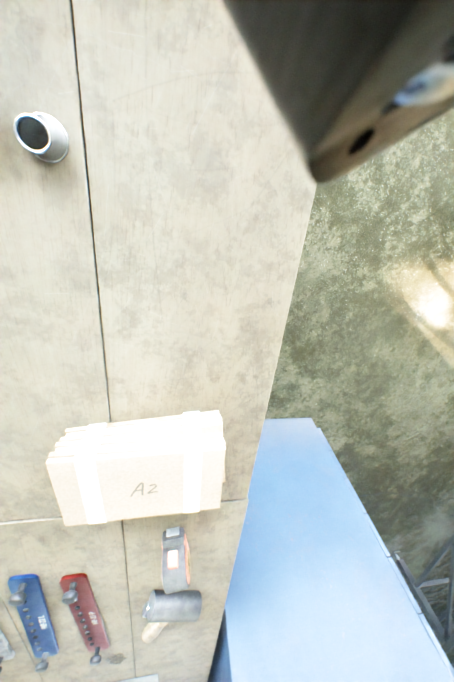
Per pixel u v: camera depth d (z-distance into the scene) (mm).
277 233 301
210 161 260
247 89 241
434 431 1856
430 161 1070
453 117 1014
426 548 2685
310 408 1560
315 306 1271
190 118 243
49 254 272
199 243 292
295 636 790
